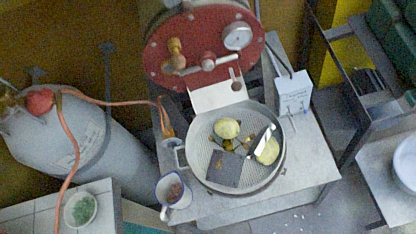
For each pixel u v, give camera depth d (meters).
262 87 1.103
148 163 1.433
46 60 1.273
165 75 0.892
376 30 1.051
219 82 0.969
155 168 1.514
